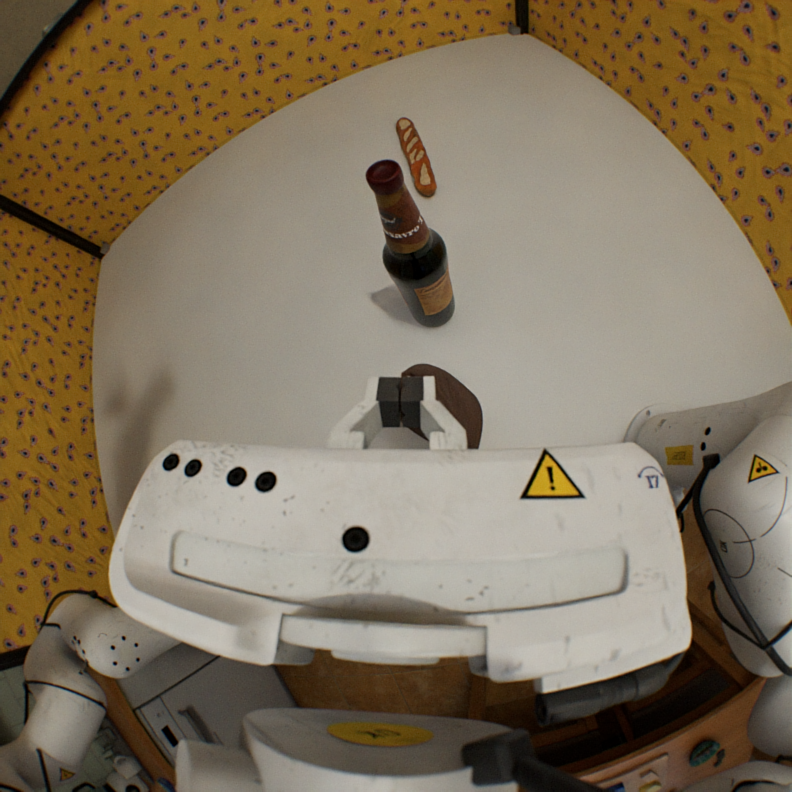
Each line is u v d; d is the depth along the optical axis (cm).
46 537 39.6
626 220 41.2
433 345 45.9
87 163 47.6
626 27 26.4
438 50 57.2
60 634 19.7
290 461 10.5
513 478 9.6
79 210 58.4
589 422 39.4
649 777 22.4
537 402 41.5
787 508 8.1
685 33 16.7
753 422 16.2
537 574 7.6
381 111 56.2
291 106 64.6
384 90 57.6
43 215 49.8
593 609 6.4
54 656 16.1
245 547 8.6
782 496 8.6
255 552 8.5
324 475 10.1
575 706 5.3
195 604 6.4
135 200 69.4
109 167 53.7
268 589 7.7
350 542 8.5
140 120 47.3
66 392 58.1
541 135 46.7
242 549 8.6
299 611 7.1
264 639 6.3
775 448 10.4
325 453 10.8
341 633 5.7
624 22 25.6
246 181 62.0
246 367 53.0
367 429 13.6
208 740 60.1
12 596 24.6
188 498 9.5
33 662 13.0
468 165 49.0
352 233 51.9
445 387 20.5
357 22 46.0
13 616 22.4
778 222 24.8
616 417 38.5
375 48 55.3
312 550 8.4
